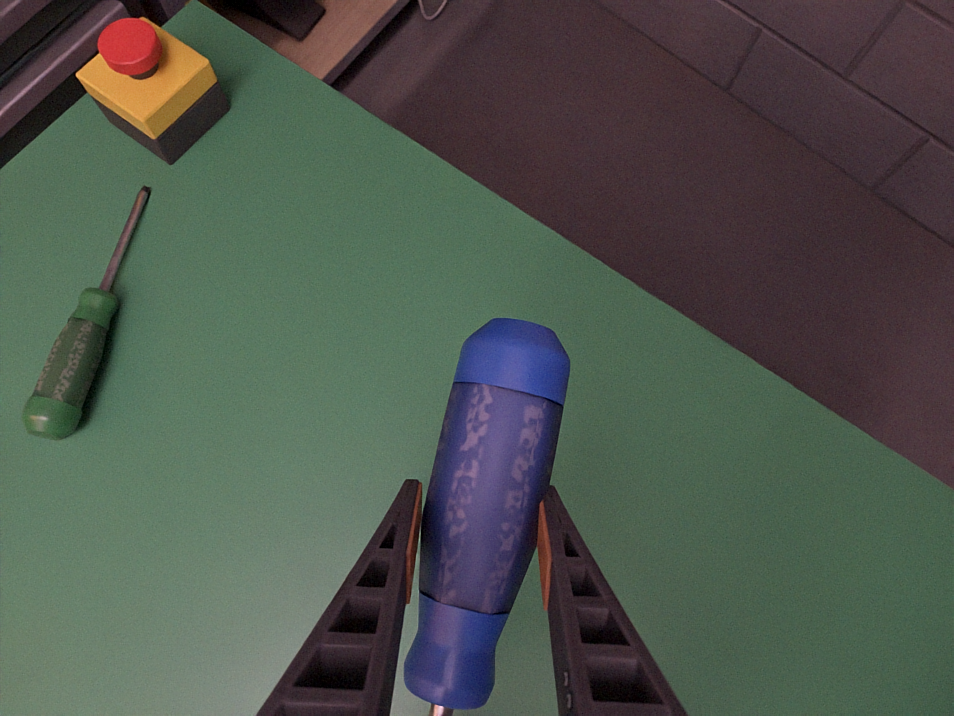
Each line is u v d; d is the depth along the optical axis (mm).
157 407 469
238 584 434
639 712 124
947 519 458
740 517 455
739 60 1559
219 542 442
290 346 485
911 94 1344
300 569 438
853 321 1469
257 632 425
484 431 183
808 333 1457
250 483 454
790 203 1557
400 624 159
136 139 529
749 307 1473
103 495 449
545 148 1588
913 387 1425
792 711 419
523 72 1655
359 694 125
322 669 139
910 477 466
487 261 510
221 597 431
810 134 1572
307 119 546
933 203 1483
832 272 1504
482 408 184
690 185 1566
